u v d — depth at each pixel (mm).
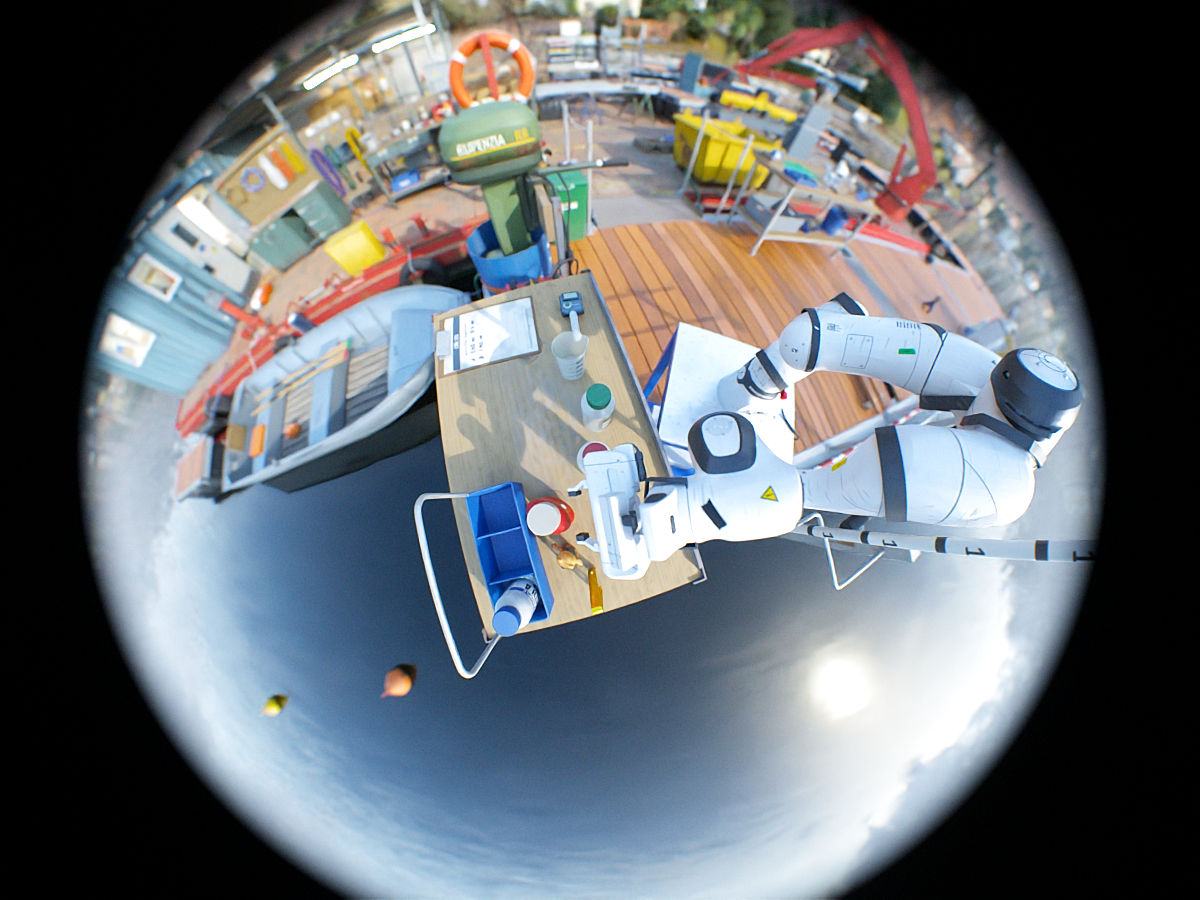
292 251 1902
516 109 478
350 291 1981
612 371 604
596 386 426
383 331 2251
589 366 607
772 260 1920
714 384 674
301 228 1812
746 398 573
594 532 517
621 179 2224
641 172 2289
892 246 2348
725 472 250
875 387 1514
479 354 612
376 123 1284
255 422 1998
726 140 1560
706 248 1917
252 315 1941
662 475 545
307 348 1977
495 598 431
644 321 1690
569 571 498
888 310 1869
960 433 111
